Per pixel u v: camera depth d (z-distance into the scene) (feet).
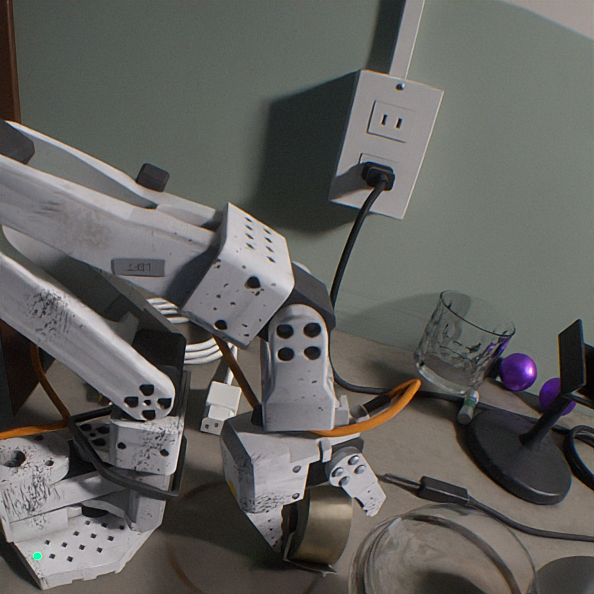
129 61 1.155
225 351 0.689
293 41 0.972
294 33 0.953
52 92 1.292
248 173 1.325
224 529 1.034
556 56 0.693
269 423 0.639
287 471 0.721
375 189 0.981
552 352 1.318
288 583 0.950
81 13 1.067
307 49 0.976
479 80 0.847
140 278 0.526
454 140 1.002
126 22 1.061
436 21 0.781
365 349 1.499
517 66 0.769
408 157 1.013
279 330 0.536
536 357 1.362
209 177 1.378
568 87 0.735
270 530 0.872
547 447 1.135
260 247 0.501
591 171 0.860
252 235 0.514
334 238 1.385
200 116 1.232
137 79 1.194
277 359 0.557
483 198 1.084
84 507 1.071
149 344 0.684
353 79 0.994
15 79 1.261
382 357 1.474
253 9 0.937
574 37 0.629
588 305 1.140
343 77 1.000
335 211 1.316
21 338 2.144
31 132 0.524
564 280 1.129
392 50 0.882
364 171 1.077
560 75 0.724
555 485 1.055
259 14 0.943
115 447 0.744
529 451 1.108
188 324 1.551
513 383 1.347
